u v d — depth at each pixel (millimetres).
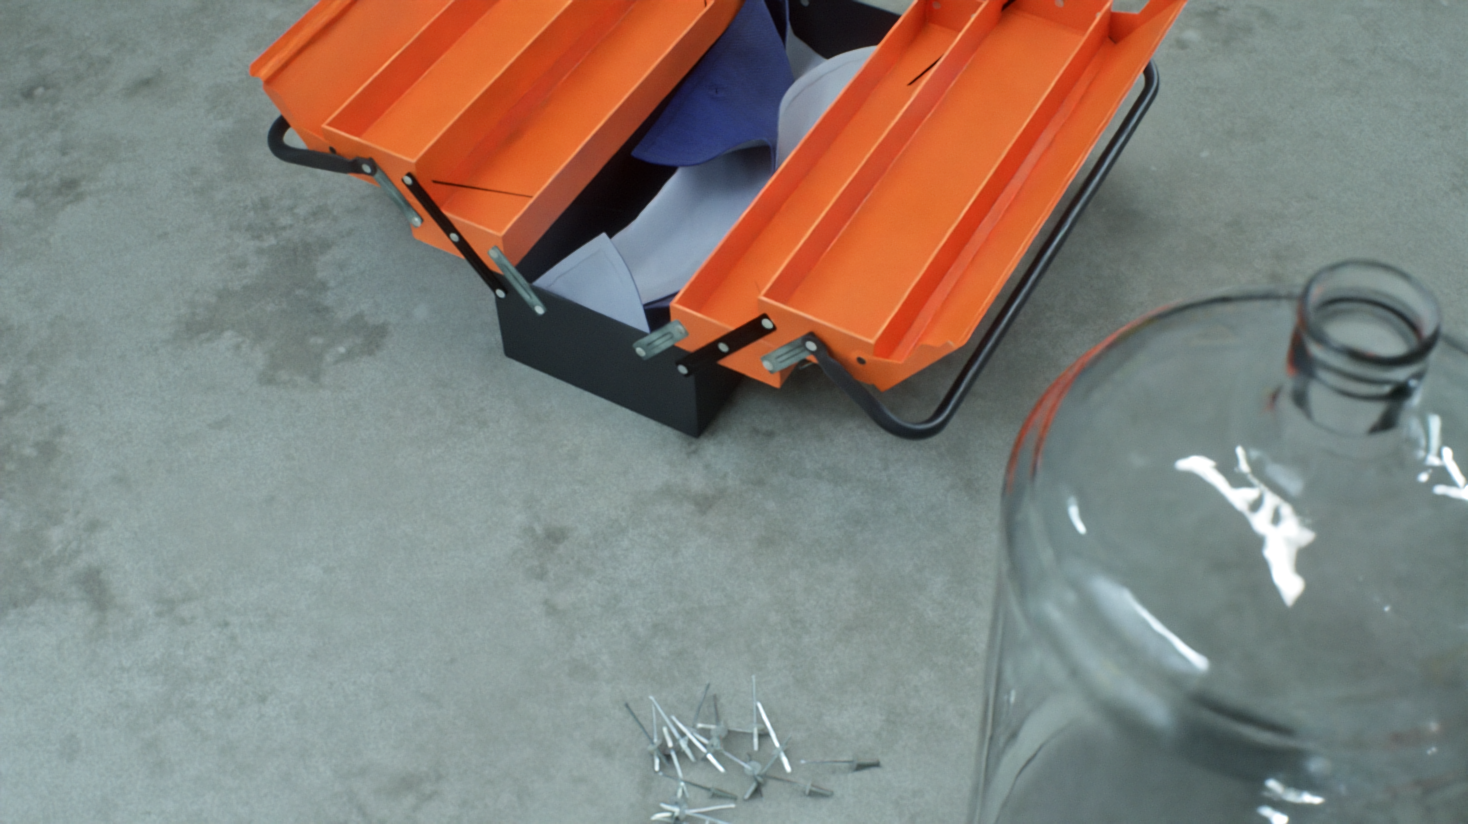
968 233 1235
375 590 1246
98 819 1144
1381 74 1519
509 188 1351
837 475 1286
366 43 1352
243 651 1220
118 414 1357
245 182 1508
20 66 1626
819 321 1157
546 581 1243
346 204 1484
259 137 1542
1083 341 1350
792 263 1201
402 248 1449
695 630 1212
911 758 1144
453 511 1284
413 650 1214
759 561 1244
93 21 1660
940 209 1266
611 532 1266
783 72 1470
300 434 1335
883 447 1299
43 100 1593
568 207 1367
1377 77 1517
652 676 1192
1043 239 1417
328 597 1244
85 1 1680
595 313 1273
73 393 1373
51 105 1588
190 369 1381
